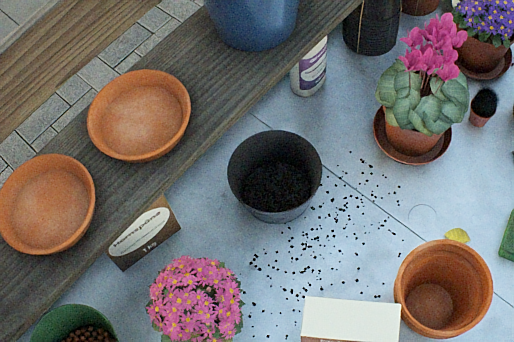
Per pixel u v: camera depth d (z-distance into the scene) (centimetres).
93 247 63.6
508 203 97.5
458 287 87.4
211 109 70.5
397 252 95.5
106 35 69.9
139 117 70.0
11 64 60.3
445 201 98.8
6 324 60.0
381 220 98.3
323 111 108.9
